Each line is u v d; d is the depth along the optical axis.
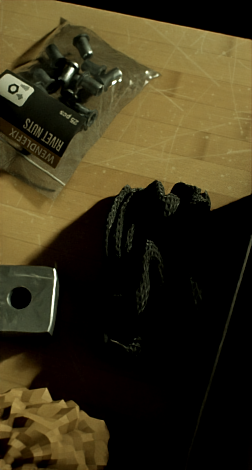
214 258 0.355
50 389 0.363
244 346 0.364
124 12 1.643
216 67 0.439
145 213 0.390
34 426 0.292
